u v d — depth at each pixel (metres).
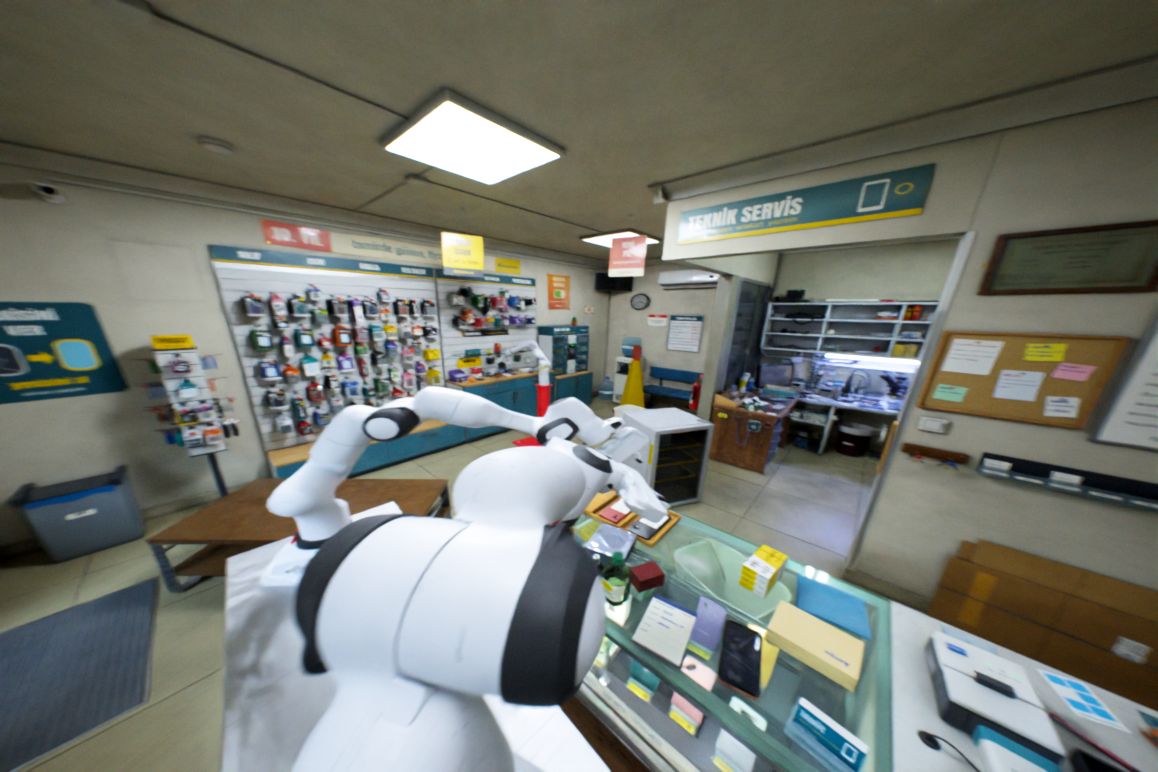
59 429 1.940
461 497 0.290
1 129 1.491
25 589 1.703
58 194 1.684
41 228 1.761
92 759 1.072
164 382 2.075
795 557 2.014
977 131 1.252
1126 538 1.229
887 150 1.411
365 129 1.443
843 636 0.711
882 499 1.676
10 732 1.135
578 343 4.693
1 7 0.874
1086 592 1.301
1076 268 1.178
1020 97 1.143
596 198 2.276
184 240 2.117
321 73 1.102
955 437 1.464
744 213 1.807
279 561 0.878
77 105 1.301
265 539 1.599
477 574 0.210
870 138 1.411
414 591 0.206
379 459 2.946
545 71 1.076
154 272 2.060
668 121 1.346
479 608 0.195
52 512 1.814
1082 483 1.266
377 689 0.195
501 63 1.044
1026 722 0.542
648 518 0.635
